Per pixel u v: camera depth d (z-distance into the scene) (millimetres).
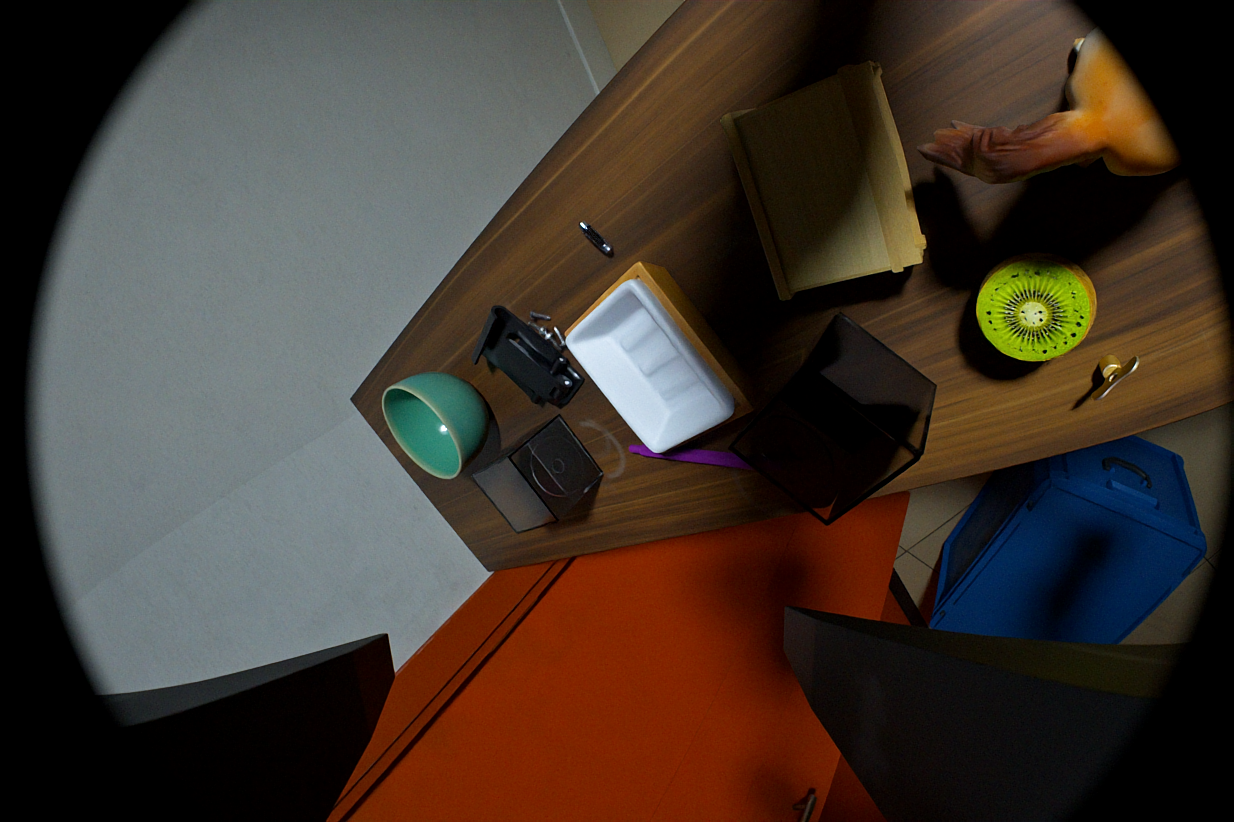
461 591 780
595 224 379
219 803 52
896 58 236
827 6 238
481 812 681
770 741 906
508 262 444
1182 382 233
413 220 860
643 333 376
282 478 668
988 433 307
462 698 764
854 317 316
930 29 221
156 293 573
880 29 232
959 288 276
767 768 873
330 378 736
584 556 986
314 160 737
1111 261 229
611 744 805
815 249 269
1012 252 253
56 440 476
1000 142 167
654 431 398
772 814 826
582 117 339
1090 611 1061
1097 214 223
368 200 801
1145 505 914
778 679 988
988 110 227
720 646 984
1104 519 952
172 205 589
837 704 84
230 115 645
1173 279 215
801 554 1202
